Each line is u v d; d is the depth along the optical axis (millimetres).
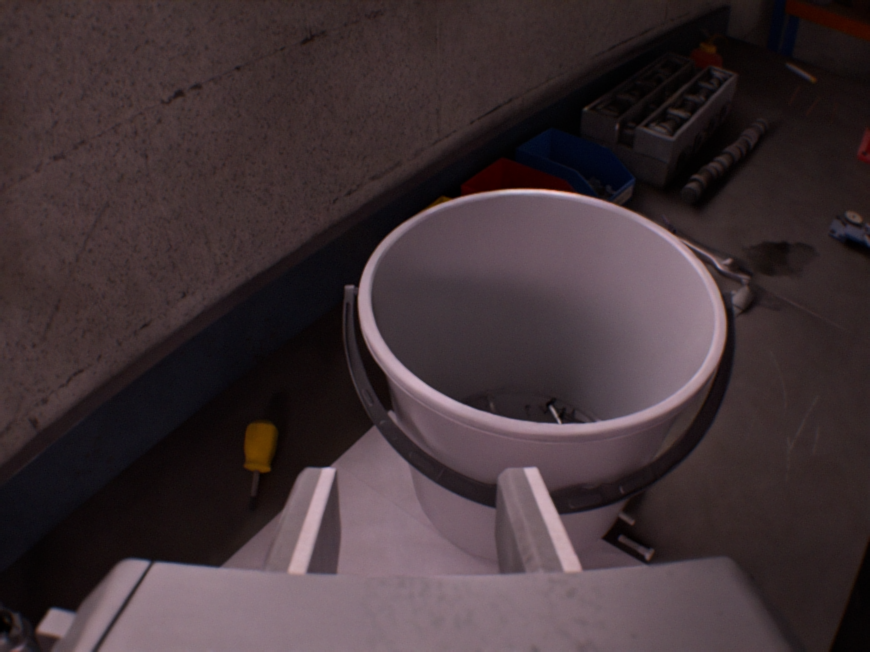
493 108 1014
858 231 922
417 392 410
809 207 1012
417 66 826
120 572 81
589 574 85
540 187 950
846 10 2070
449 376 678
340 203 833
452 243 587
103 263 585
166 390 663
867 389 707
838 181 1088
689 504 613
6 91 421
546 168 971
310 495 133
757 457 648
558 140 1048
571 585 83
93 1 445
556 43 1074
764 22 2309
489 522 509
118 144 540
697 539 583
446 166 901
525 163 994
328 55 697
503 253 614
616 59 1296
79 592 544
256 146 679
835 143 1213
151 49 518
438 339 638
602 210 565
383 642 73
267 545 594
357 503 629
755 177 1081
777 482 622
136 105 536
